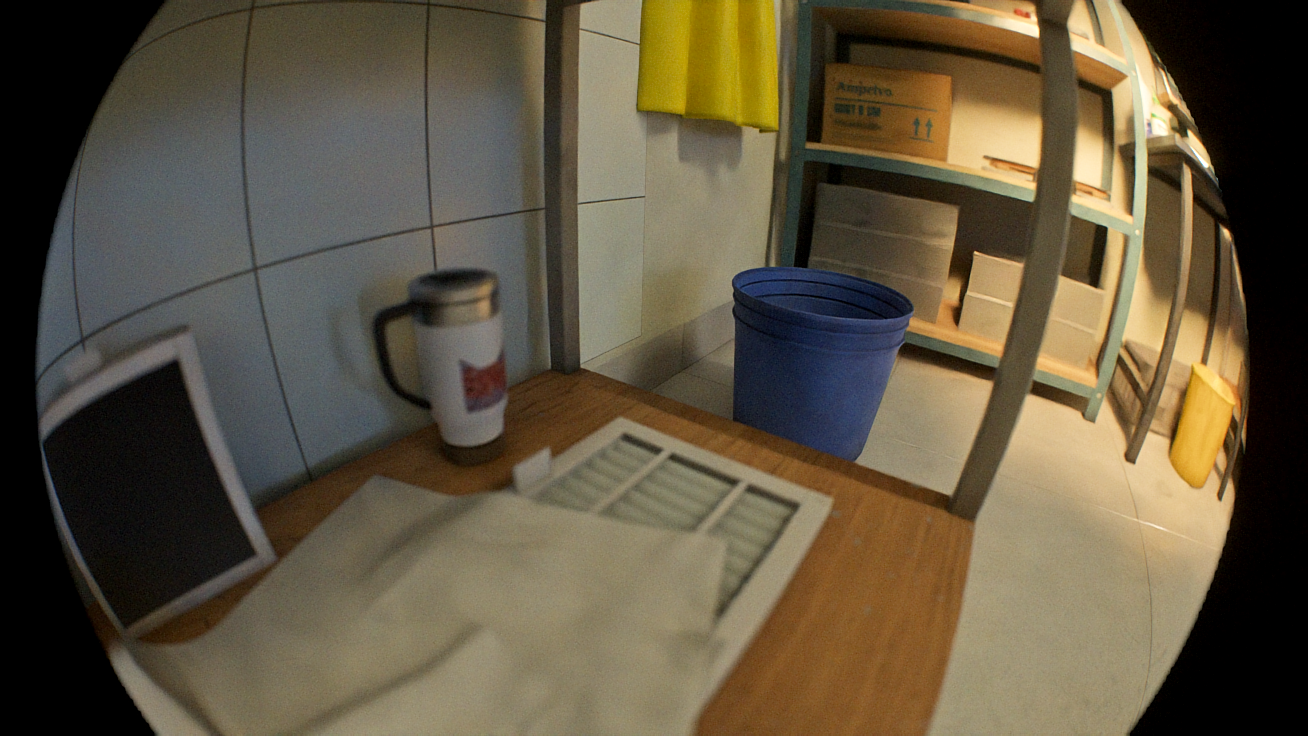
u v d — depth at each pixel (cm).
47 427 11.8
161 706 10.1
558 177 54.7
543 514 38.2
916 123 98.9
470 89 48.3
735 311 76.7
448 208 51.5
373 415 50.8
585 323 76.9
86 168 15.7
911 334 111.7
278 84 31.3
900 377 107.6
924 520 39.7
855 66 101.5
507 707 23.6
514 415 55.2
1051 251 28.8
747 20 74.8
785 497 40.6
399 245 48.0
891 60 120.3
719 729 23.7
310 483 41.5
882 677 26.0
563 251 58.4
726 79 74.8
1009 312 101.4
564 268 59.4
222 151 29.4
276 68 30.4
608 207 73.5
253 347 37.5
